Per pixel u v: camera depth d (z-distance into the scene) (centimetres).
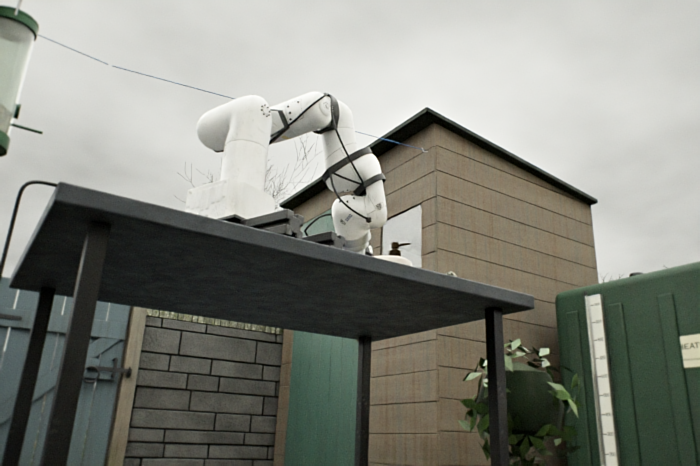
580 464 260.5
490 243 299.5
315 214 384.8
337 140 132.7
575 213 349.7
